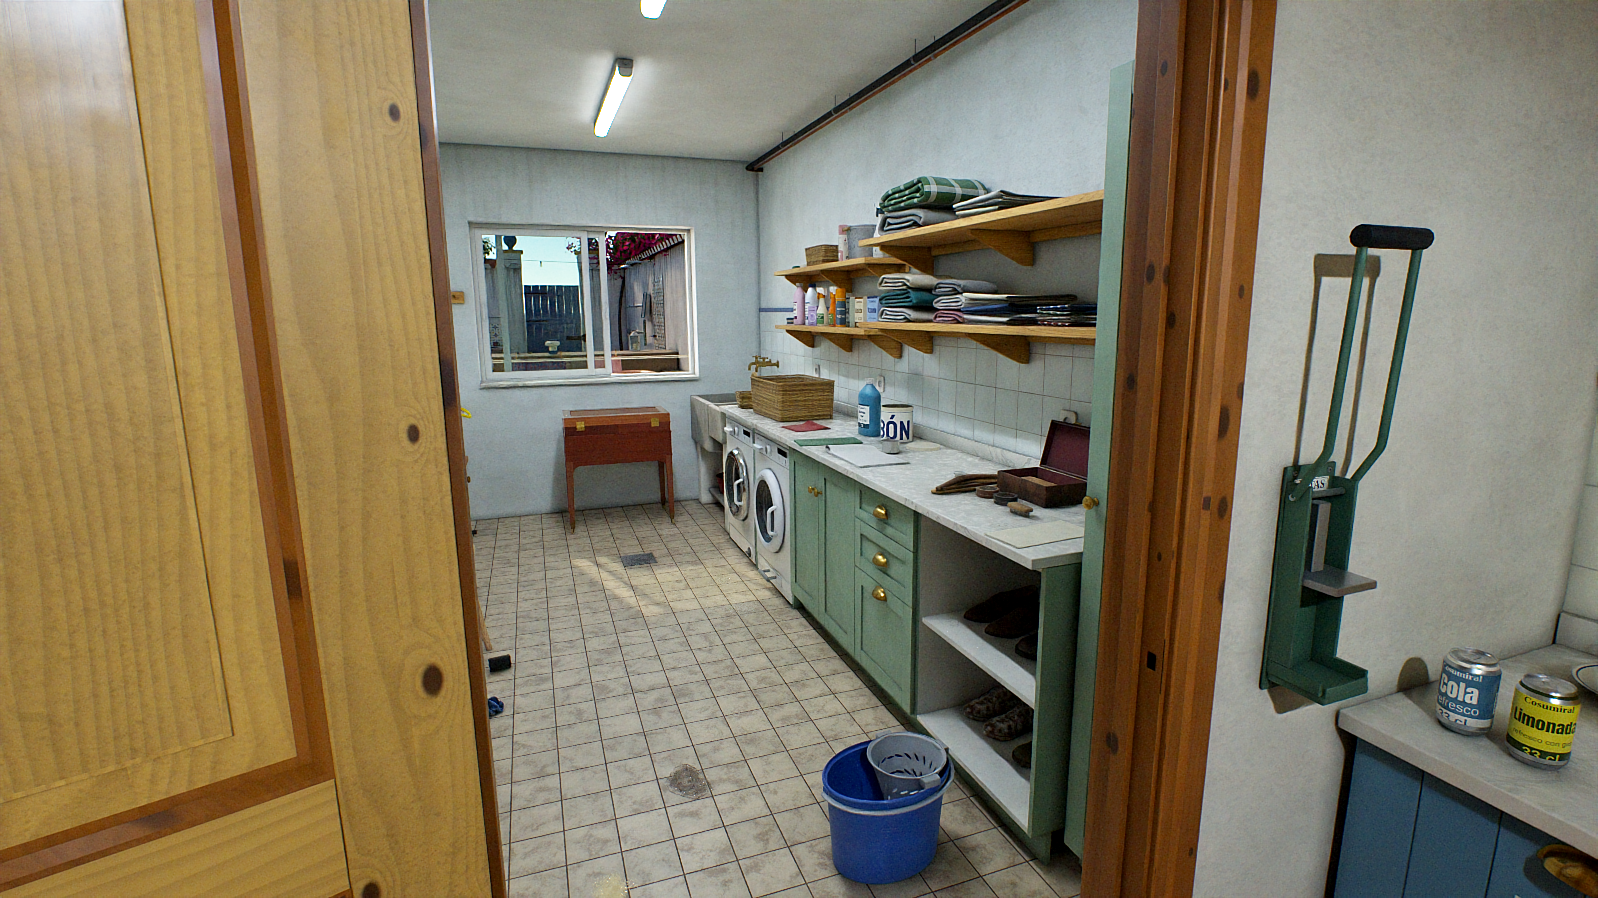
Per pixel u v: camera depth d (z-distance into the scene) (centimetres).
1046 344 268.7
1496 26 102.7
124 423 46.4
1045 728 194.9
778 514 381.2
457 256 515.0
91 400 45.2
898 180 366.4
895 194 303.7
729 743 262.4
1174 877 104.2
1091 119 240.7
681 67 351.3
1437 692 118.1
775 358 567.2
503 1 273.4
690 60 341.5
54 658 45.5
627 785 239.1
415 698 59.9
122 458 46.5
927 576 250.6
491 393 537.2
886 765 214.0
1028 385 280.1
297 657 55.1
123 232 45.2
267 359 51.1
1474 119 104.1
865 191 402.2
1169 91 89.9
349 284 53.3
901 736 216.6
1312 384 100.5
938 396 343.0
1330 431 93.6
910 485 262.2
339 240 52.6
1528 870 93.6
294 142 50.1
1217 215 88.1
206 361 49.2
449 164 504.2
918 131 344.9
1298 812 115.2
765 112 433.1
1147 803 102.8
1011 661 220.1
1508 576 126.2
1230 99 86.0
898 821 192.9
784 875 200.3
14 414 43.0
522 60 338.6
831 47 325.8
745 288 591.6
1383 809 110.6
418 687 60.0
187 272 47.9
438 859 62.8
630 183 548.0
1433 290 106.6
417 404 57.3
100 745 47.5
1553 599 133.1
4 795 44.7
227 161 48.8
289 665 54.9
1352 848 115.4
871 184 394.8
